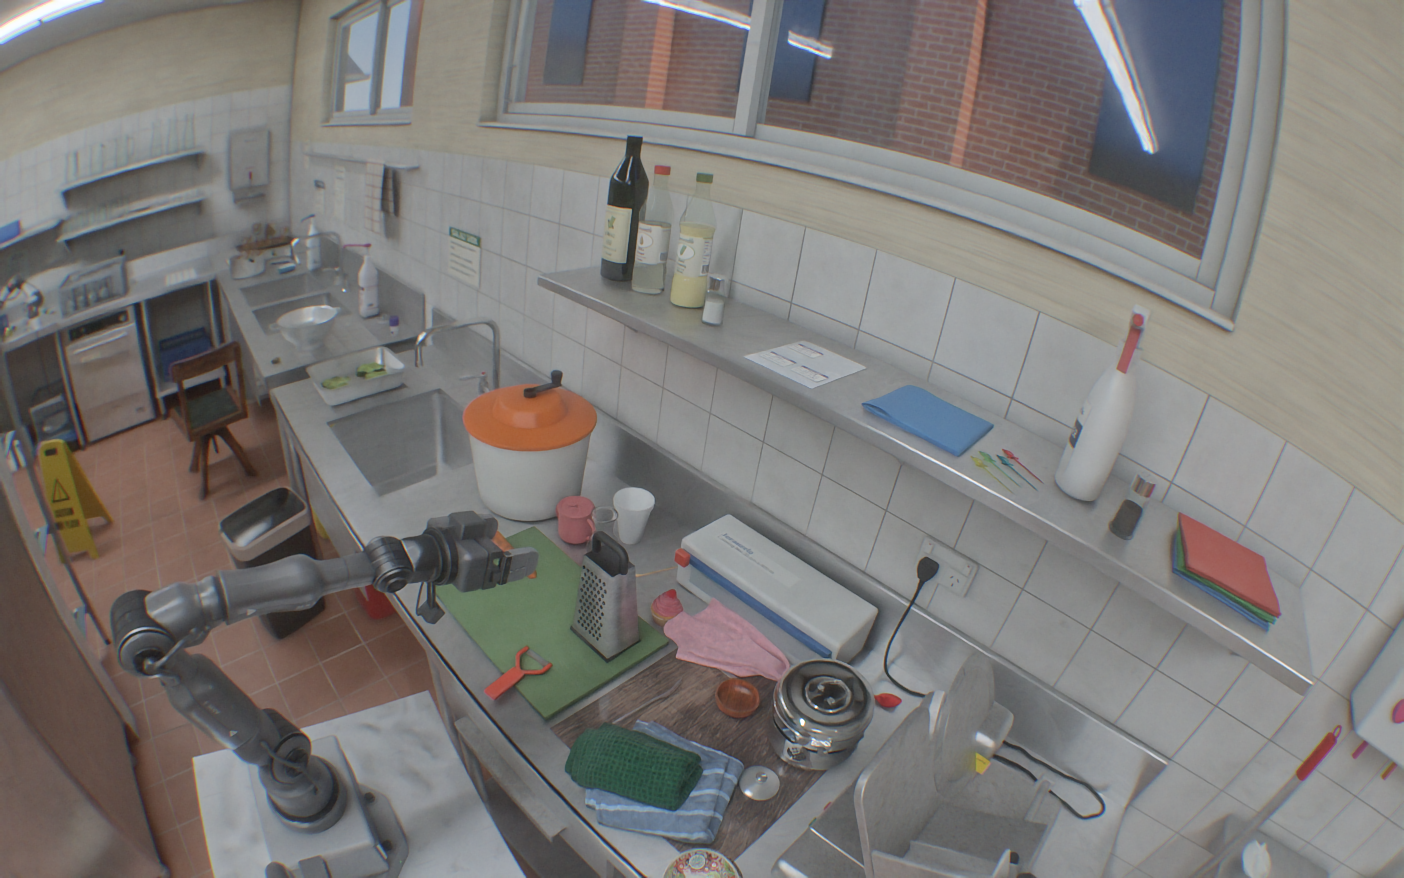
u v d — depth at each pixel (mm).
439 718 1076
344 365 1966
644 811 848
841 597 1211
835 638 1111
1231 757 744
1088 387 832
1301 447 596
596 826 849
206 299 3463
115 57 1988
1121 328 767
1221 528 720
